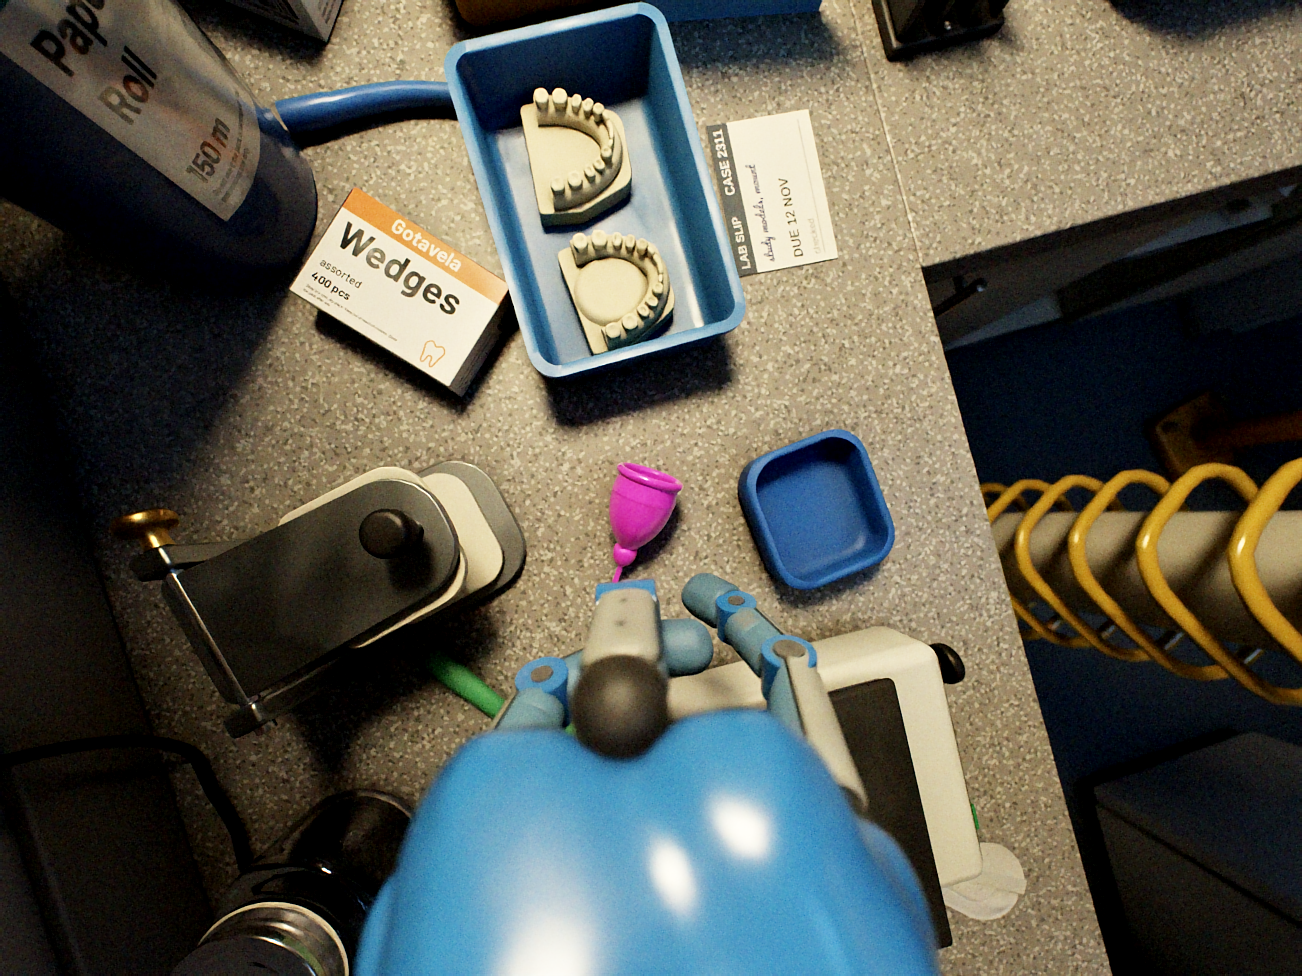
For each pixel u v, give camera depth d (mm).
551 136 264
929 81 294
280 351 270
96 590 260
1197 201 325
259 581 195
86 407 264
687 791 58
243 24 267
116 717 252
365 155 272
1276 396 1301
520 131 274
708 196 244
